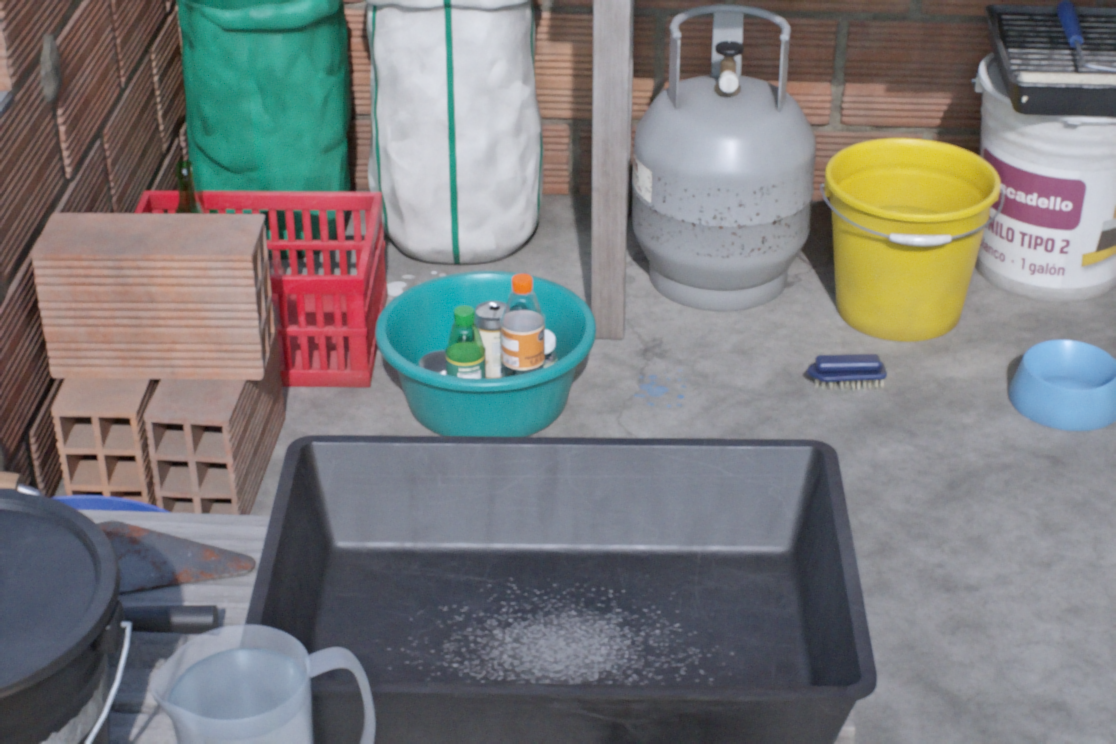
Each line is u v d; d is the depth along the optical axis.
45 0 2.712
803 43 3.429
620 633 1.535
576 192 3.625
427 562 1.612
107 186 3.043
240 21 3.115
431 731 1.381
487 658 1.510
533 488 1.606
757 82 3.226
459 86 3.177
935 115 3.492
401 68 3.174
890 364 3.118
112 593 1.268
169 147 3.460
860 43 3.424
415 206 3.292
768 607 1.562
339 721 1.374
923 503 2.797
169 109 3.423
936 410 3.005
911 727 2.400
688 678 1.490
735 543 1.622
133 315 2.655
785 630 1.538
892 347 3.162
